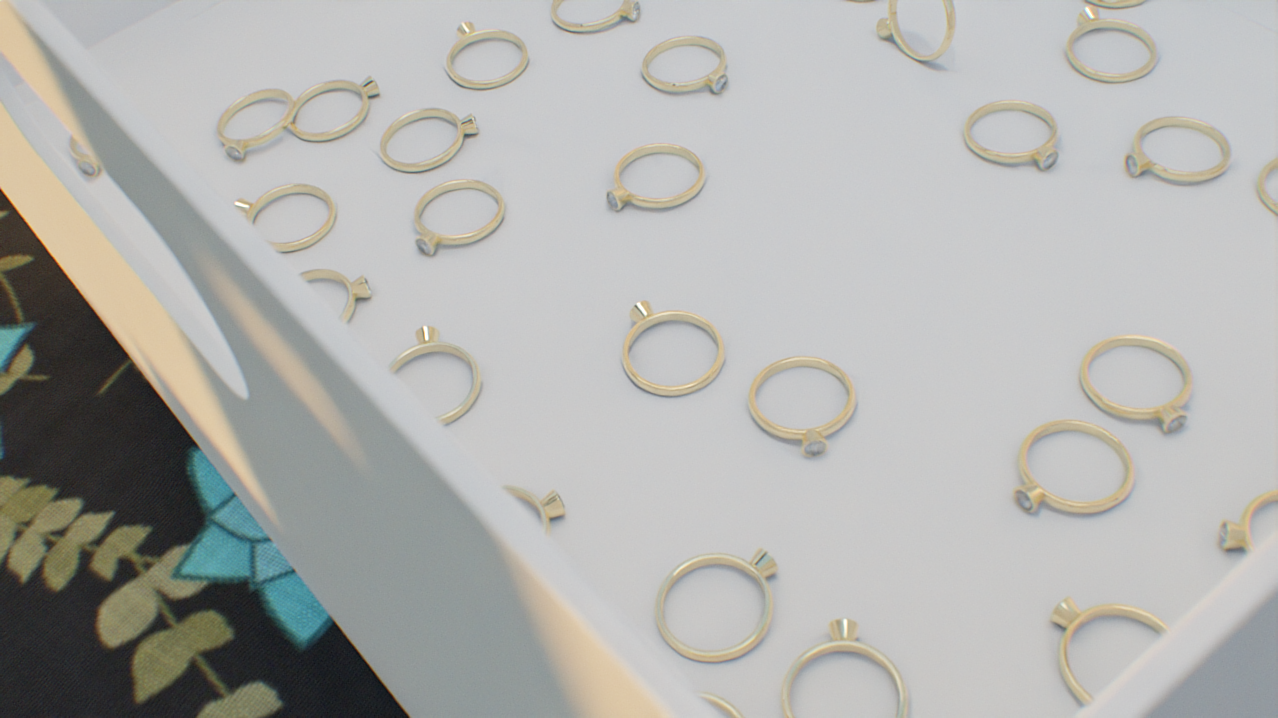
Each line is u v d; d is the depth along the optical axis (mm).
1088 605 238
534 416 277
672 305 292
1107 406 260
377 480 148
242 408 202
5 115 250
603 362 284
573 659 120
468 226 313
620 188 310
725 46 343
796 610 244
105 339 309
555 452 271
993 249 291
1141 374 267
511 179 322
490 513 119
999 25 336
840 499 257
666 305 292
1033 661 232
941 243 294
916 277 289
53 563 272
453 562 139
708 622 244
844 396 272
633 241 305
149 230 325
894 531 251
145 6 378
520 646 135
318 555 223
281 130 338
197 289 177
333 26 367
